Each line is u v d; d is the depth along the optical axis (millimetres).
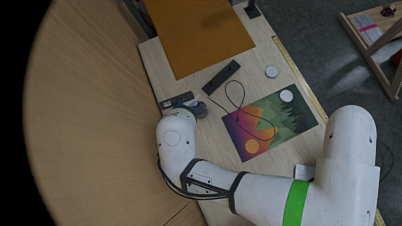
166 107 664
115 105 549
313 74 2025
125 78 721
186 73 1045
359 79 2012
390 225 1603
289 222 334
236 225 844
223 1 1187
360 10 2276
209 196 412
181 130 479
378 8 2164
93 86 468
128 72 783
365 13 2132
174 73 1045
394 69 2050
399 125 1872
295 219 329
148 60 1070
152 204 497
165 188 630
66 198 246
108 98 524
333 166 336
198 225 754
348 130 348
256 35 1111
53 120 288
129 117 611
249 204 382
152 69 1054
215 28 1123
